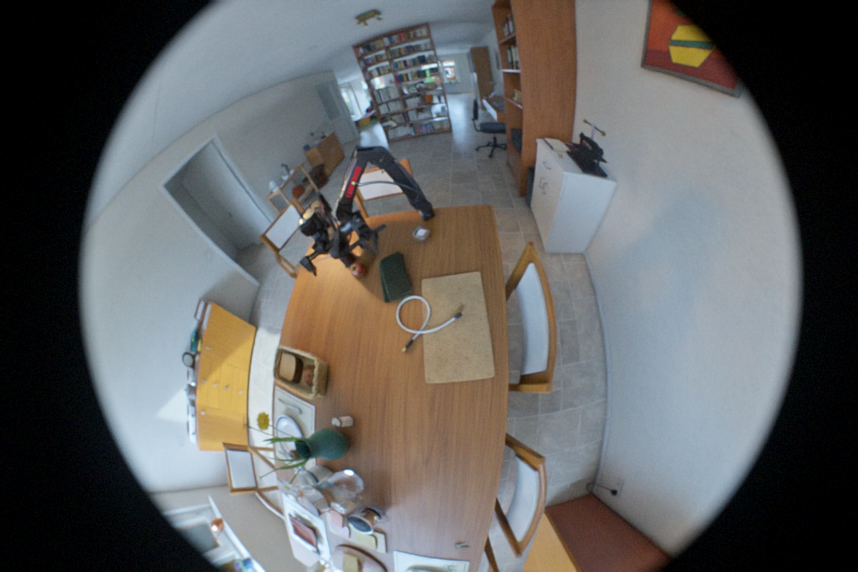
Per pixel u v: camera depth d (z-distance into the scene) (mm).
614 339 969
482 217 819
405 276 708
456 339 592
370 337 644
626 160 613
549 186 1171
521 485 336
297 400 544
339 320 697
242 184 1604
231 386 1031
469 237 776
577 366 1071
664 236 472
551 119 1072
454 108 4585
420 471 395
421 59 1783
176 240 565
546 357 445
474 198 2010
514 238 1672
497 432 433
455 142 2887
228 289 1489
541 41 420
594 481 515
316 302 759
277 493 583
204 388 631
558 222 1230
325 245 529
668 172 317
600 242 1174
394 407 517
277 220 1147
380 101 2589
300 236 2365
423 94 4618
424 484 366
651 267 609
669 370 371
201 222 1695
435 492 345
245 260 2663
